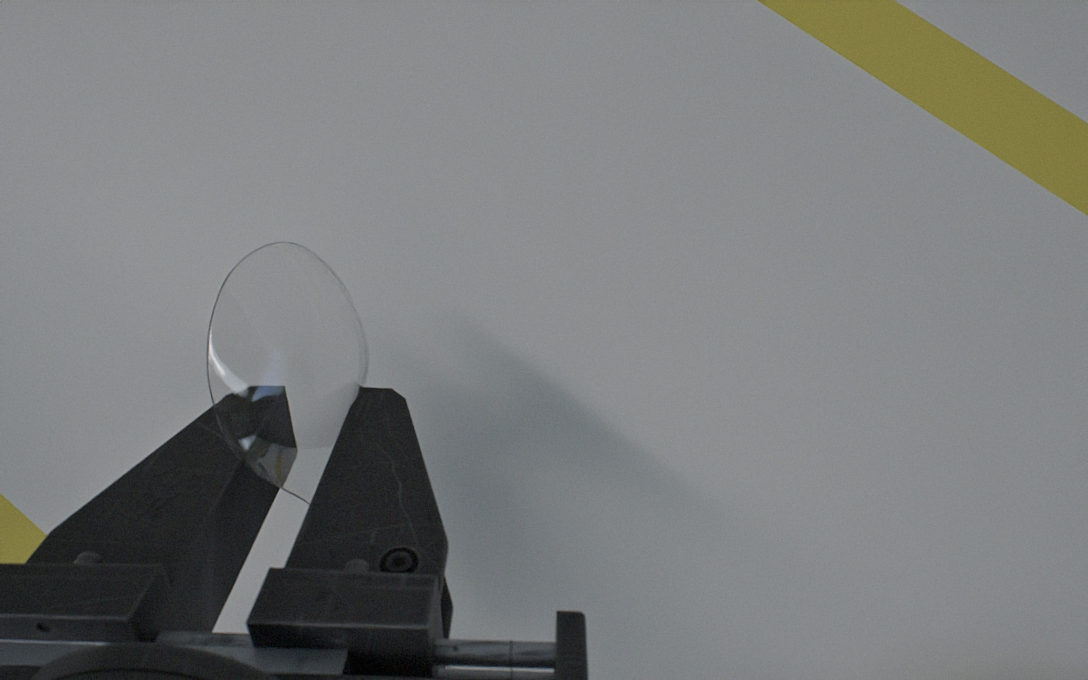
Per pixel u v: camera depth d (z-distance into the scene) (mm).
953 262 270
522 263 284
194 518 159
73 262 300
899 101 276
